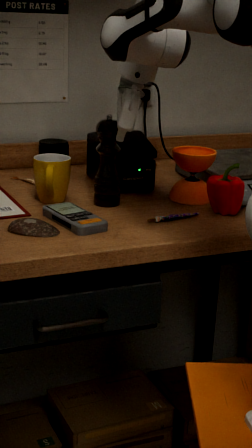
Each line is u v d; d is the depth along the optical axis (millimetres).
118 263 1297
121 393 1796
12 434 1681
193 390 1067
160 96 2007
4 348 1286
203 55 2022
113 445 1690
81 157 1927
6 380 2106
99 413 1706
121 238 1344
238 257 1478
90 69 1891
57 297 1298
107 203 1537
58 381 2188
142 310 1391
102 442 1674
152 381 1935
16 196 1595
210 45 2020
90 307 1336
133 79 1428
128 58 1298
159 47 1292
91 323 1303
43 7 1779
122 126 1405
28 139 1882
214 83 2068
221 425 981
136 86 1413
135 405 1747
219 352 2436
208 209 1560
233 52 2060
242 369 1135
